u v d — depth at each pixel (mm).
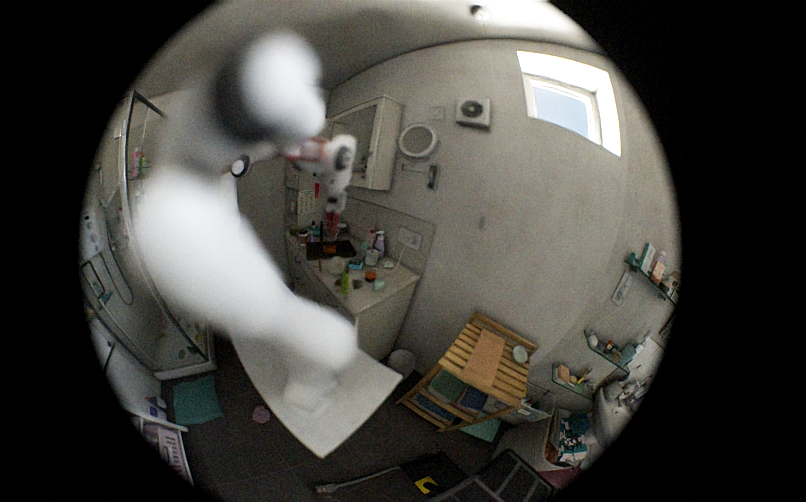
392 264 978
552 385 272
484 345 528
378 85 747
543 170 338
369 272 834
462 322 776
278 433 372
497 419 490
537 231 432
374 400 365
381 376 457
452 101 501
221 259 77
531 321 474
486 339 557
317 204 1354
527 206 445
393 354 997
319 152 367
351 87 927
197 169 53
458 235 720
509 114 341
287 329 200
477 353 493
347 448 420
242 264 101
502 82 261
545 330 406
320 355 190
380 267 961
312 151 366
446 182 695
